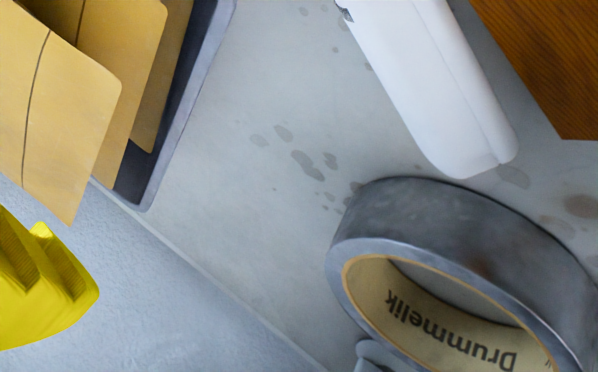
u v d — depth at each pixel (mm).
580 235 223
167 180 407
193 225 425
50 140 264
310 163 297
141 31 232
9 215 76
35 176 305
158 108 318
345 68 244
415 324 292
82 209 506
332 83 254
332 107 263
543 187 220
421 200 246
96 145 251
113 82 209
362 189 278
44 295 68
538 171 217
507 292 216
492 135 184
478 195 239
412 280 304
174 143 280
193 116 338
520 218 232
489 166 191
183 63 307
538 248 226
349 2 177
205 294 482
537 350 258
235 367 457
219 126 327
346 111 259
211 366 456
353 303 287
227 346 464
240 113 308
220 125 326
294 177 313
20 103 250
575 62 173
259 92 288
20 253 69
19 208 501
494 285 218
